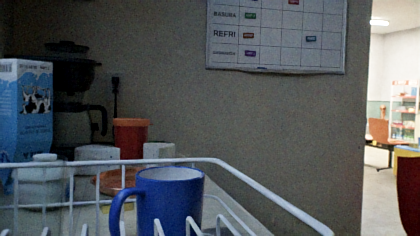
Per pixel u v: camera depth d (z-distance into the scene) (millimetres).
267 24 1702
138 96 1573
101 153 922
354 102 1869
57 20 1470
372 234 3053
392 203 3966
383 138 5588
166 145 997
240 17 1664
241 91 1700
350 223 1906
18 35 1436
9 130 715
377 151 7760
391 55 9099
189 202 403
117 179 869
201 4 1623
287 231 1810
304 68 1768
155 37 1577
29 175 614
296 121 1788
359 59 1860
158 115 1601
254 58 1695
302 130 1800
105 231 561
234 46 1665
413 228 1798
